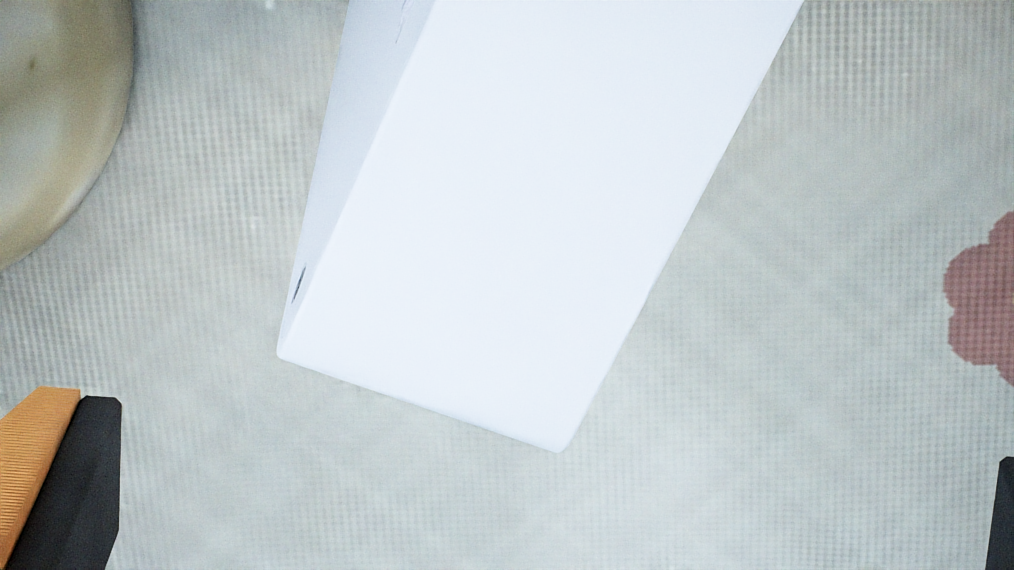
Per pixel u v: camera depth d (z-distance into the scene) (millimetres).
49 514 124
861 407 388
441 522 401
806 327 383
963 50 362
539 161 253
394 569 405
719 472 392
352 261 260
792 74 364
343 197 260
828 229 375
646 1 243
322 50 364
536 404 268
